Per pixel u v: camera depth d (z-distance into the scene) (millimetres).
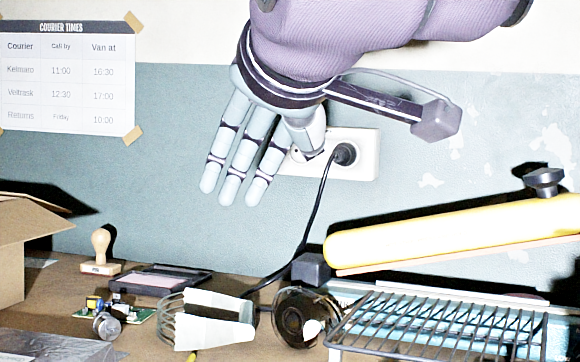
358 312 988
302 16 360
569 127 1105
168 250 1352
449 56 1152
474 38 401
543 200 920
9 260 1078
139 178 1356
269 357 922
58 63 1386
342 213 1236
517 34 1116
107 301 1058
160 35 1312
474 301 967
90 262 1286
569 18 1090
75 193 1406
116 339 967
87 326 1013
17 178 1446
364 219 1224
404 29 377
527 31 1111
